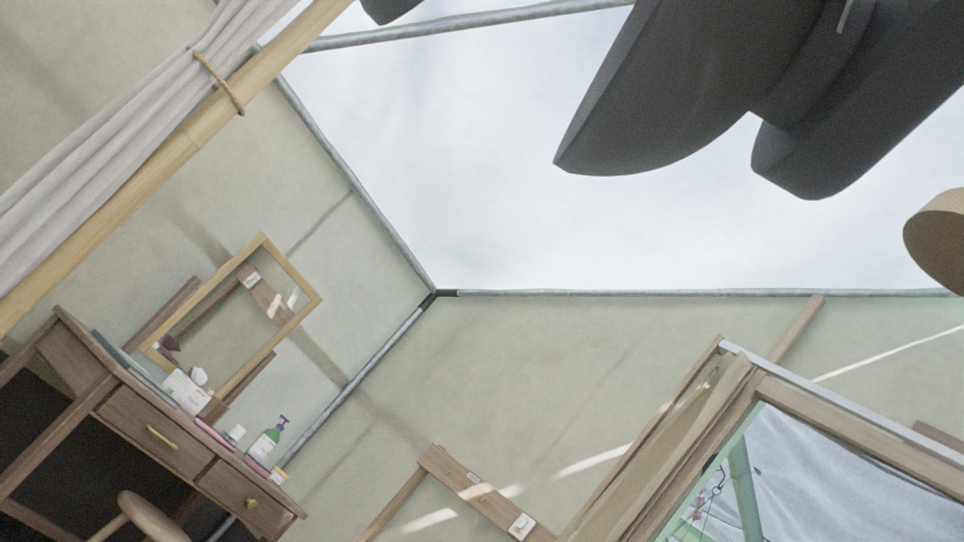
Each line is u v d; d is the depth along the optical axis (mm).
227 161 3298
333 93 3319
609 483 3139
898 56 69
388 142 3456
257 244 3331
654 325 3656
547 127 3134
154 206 3171
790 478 5505
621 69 69
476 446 3638
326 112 3419
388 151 3502
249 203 3402
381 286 3998
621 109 71
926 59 68
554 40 2832
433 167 3504
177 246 3269
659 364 3537
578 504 3313
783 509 5835
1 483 2592
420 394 3908
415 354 4058
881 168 2880
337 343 3942
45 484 3261
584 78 2913
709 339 3518
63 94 2838
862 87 72
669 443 3134
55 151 1505
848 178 79
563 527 3281
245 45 1648
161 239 3222
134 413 2771
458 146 3356
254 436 3828
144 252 3198
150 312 3298
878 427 2923
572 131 97
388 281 4013
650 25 67
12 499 3100
